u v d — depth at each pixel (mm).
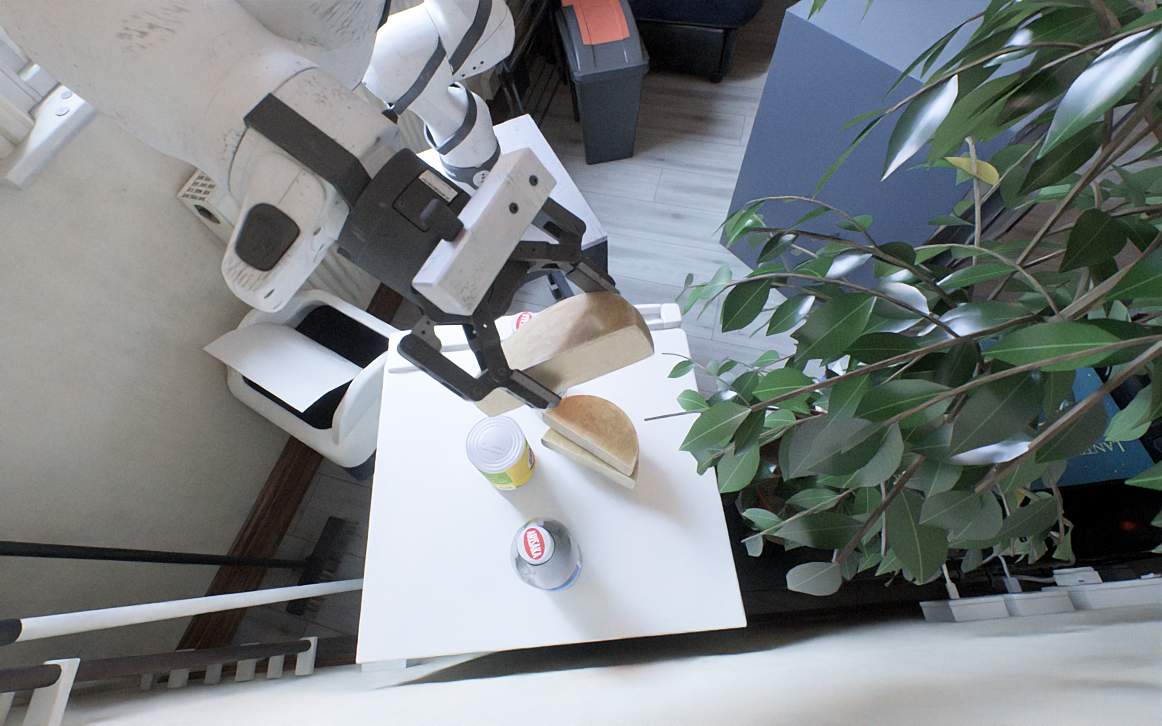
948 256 1571
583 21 1766
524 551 466
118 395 993
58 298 864
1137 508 857
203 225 1089
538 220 344
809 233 479
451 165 944
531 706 399
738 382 644
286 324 1192
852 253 461
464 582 661
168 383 1088
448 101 824
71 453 934
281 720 450
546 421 680
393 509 710
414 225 273
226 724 458
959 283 451
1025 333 261
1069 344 248
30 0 217
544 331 352
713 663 561
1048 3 288
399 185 270
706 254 1904
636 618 631
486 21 752
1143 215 496
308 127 246
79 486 959
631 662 653
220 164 251
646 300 1829
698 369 1694
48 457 899
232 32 244
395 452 747
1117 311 475
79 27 221
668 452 722
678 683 443
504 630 633
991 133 443
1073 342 247
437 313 299
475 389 301
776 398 334
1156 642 417
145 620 673
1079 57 289
